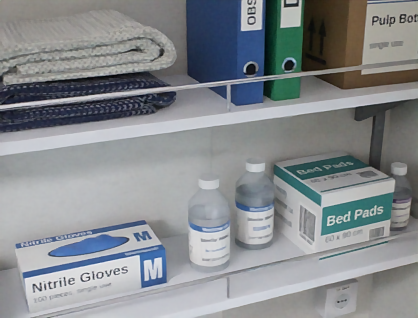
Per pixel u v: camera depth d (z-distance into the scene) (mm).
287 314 1484
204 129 1230
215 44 1021
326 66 1104
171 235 1285
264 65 1018
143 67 912
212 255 1137
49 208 1163
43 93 874
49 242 1124
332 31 1070
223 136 1251
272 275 1147
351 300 1484
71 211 1182
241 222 1212
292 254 1216
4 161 1101
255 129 1274
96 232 1158
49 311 1049
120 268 1078
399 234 1187
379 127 1375
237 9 927
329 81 1101
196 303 1068
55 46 858
